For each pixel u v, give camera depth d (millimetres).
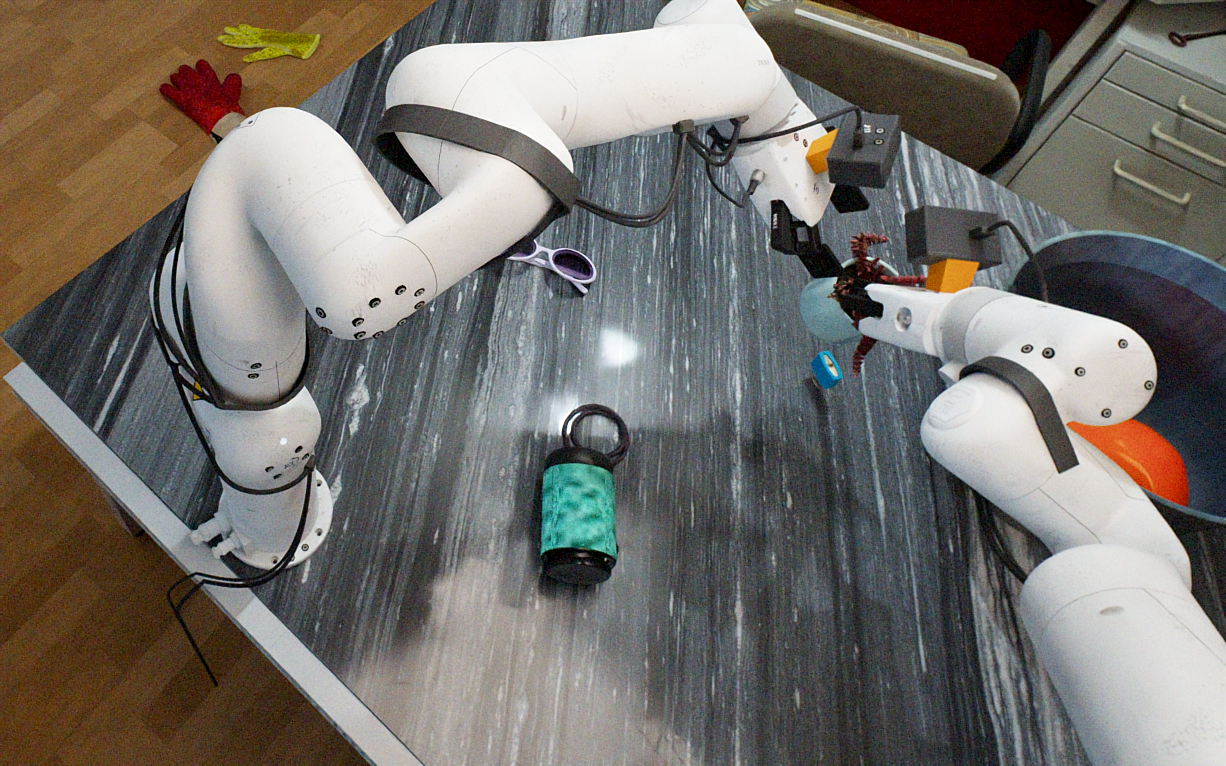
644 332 1250
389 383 1198
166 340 739
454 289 1282
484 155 611
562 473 1063
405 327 1246
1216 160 1778
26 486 1859
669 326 1257
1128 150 1901
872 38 1515
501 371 1212
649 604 1048
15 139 2377
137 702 1641
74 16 2643
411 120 639
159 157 2354
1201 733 448
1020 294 1100
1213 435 1075
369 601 1043
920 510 1118
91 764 1584
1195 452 1091
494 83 645
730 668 1012
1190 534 1109
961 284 839
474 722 976
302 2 2700
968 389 691
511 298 1276
